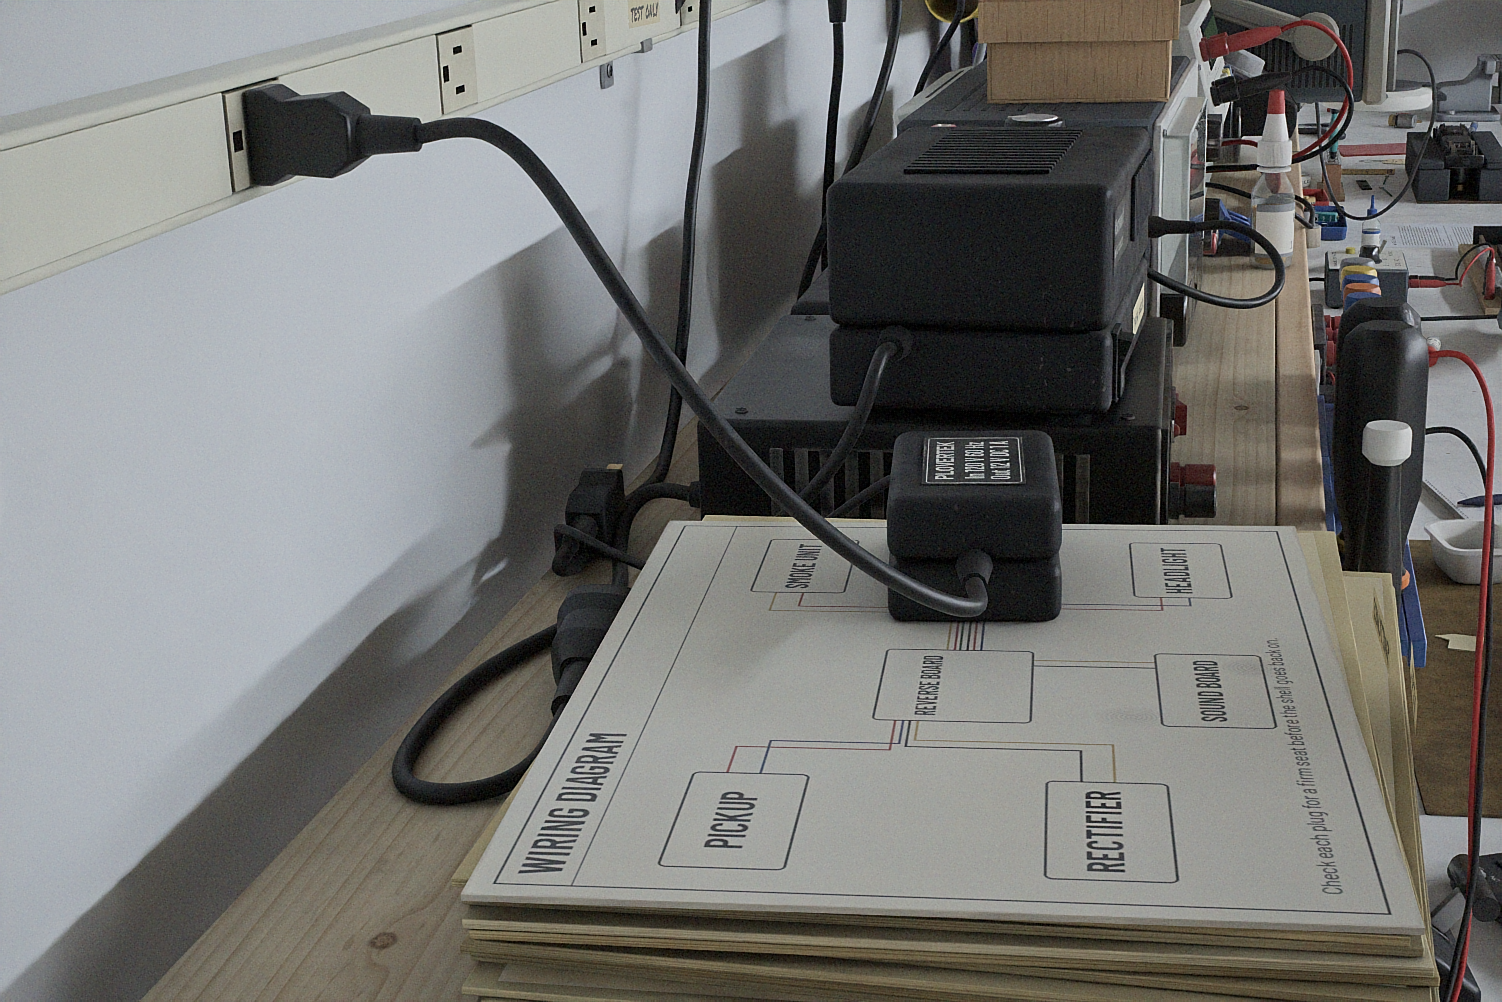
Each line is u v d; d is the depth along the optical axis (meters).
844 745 0.554
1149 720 0.562
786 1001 0.485
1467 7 5.277
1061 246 0.750
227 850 0.616
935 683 0.591
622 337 0.983
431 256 0.753
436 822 0.617
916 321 0.771
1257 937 0.462
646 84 1.008
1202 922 0.461
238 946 0.552
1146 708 0.570
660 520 0.878
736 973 0.486
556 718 0.657
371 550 0.710
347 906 0.570
